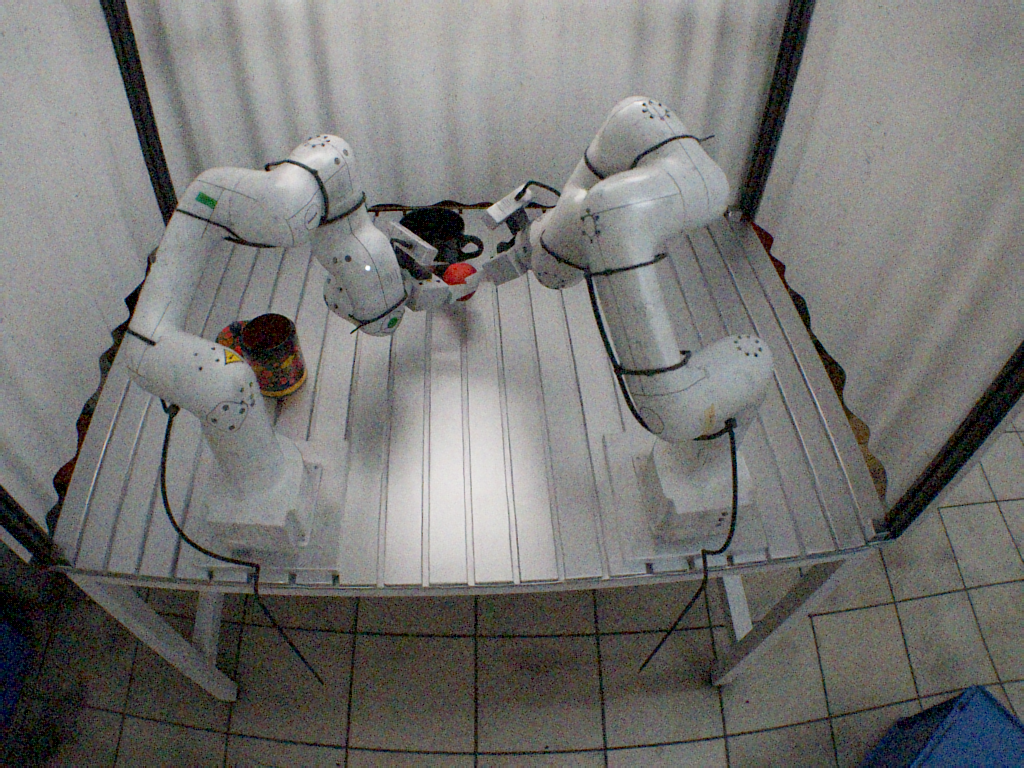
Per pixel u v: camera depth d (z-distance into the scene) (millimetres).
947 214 707
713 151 1262
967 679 1399
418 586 806
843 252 1001
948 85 672
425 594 851
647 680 1467
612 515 870
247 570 787
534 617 1577
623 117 638
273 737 1335
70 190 870
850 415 1564
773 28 1037
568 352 1082
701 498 782
